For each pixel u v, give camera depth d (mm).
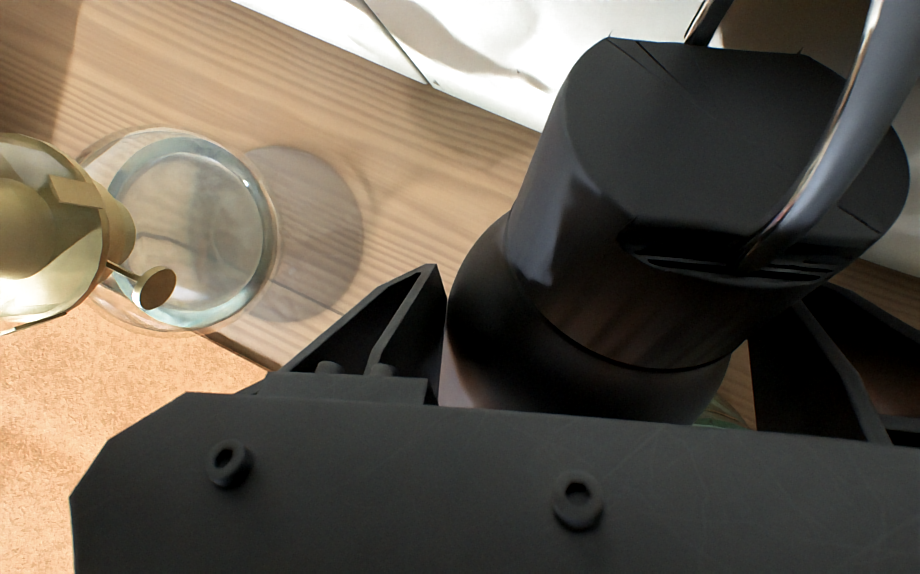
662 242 73
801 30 98
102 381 363
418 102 307
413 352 112
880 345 94
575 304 88
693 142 77
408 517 53
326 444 60
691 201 71
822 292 100
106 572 55
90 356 363
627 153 75
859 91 54
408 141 310
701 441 52
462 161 305
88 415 366
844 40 97
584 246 78
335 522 54
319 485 57
